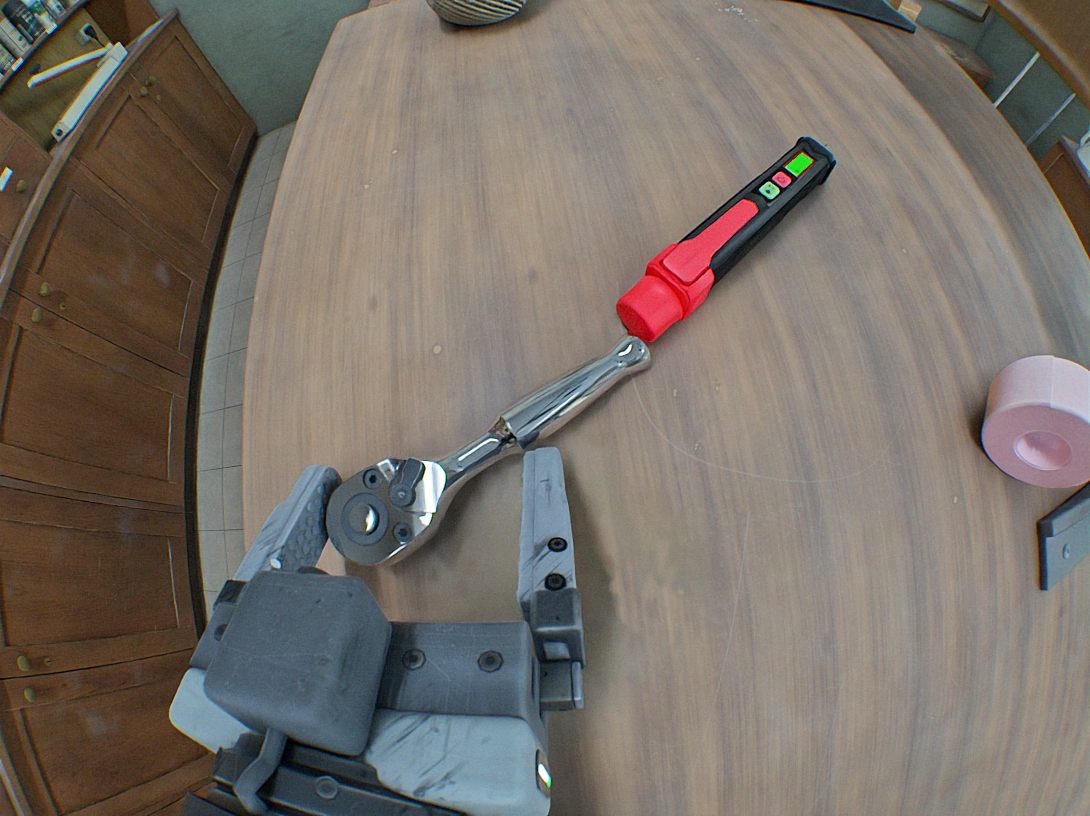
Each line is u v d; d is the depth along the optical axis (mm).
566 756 127
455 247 184
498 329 171
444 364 170
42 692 345
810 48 215
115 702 547
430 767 51
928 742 104
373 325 177
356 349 175
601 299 171
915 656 119
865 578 133
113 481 779
